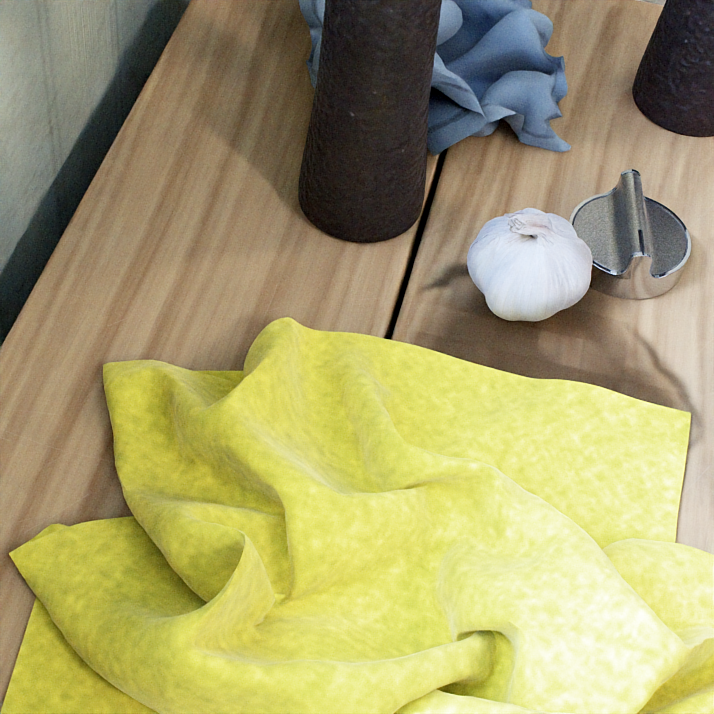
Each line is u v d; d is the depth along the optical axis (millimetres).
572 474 527
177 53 679
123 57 710
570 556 460
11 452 516
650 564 488
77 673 459
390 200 586
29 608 475
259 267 588
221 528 450
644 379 563
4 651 463
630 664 434
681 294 597
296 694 425
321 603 482
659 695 461
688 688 467
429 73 553
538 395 548
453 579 473
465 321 576
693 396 560
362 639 469
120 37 697
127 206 606
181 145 635
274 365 520
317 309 575
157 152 631
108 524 492
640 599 448
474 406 544
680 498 526
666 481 528
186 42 685
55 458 516
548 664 436
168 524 461
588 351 572
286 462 482
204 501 501
